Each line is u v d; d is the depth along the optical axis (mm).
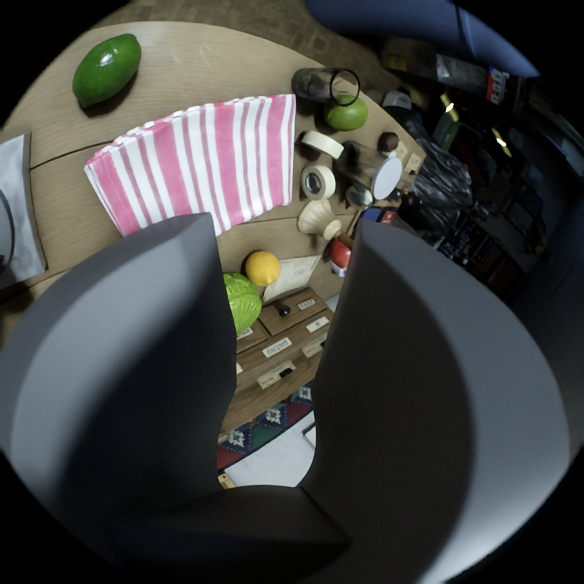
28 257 80
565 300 591
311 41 476
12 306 79
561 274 737
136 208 161
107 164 101
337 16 281
